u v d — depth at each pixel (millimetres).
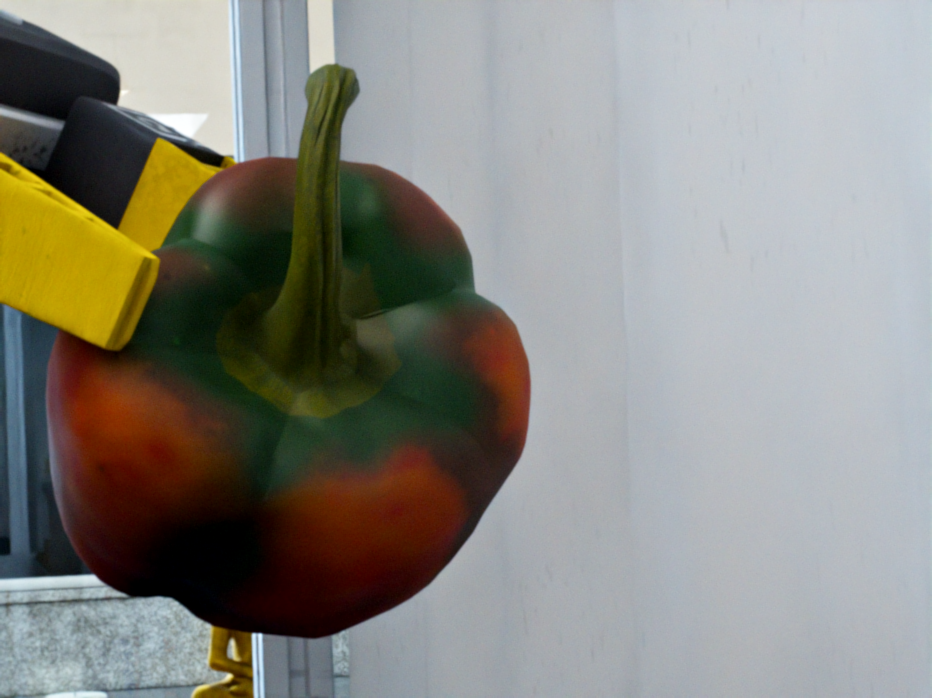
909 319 616
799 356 696
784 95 698
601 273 906
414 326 375
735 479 736
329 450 360
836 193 674
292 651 1326
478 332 374
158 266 354
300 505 356
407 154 1212
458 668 1072
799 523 702
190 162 457
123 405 355
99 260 353
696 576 756
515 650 971
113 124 466
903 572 646
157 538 365
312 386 371
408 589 386
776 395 714
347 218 381
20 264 356
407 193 385
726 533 740
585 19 911
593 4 905
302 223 362
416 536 367
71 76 476
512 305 967
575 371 925
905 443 637
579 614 927
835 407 678
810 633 698
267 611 375
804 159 688
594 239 910
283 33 1335
